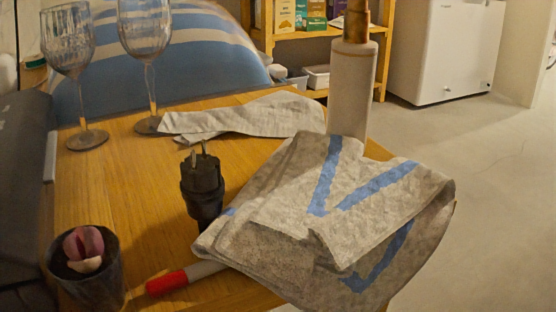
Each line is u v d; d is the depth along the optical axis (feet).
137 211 1.302
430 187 1.319
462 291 3.864
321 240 1.023
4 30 2.851
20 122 1.299
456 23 7.509
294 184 1.320
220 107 2.079
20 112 1.381
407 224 1.241
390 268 1.223
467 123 7.702
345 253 1.029
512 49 8.673
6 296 0.756
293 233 1.061
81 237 0.889
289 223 1.092
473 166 6.195
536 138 7.166
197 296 0.992
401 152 6.602
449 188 1.362
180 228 1.235
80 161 1.582
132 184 1.444
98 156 1.622
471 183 5.747
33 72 2.789
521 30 8.249
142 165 1.565
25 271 0.756
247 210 1.137
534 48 8.037
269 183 1.339
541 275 3.907
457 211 5.142
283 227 1.069
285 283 1.005
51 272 0.812
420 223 1.257
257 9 7.058
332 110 1.543
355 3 1.342
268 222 1.074
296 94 2.229
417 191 1.322
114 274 0.850
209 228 1.103
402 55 8.074
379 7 8.323
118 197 1.368
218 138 1.774
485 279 3.981
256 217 1.085
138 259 1.101
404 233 1.227
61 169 1.522
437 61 7.738
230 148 1.695
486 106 8.589
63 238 0.910
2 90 1.810
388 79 8.685
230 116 1.899
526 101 8.655
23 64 3.042
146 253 1.126
